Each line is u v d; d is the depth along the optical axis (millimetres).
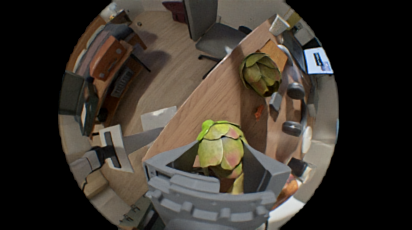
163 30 998
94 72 312
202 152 114
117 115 940
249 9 437
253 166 63
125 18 810
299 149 188
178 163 69
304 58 188
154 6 890
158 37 990
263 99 196
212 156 97
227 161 96
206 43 499
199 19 323
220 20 895
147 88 953
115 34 399
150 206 274
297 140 190
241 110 195
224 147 105
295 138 190
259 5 289
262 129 193
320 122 154
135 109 943
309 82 201
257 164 57
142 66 794
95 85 483
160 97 948
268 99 196
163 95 948
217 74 198
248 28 714
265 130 193
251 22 621
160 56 971
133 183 893
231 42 503
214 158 94
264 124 193
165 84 954
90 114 400
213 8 319
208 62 965
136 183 894
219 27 508
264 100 196
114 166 252
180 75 958
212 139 112
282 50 176
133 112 941
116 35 418
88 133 415
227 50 495
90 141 915
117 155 265
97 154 152
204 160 102
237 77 198
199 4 215
